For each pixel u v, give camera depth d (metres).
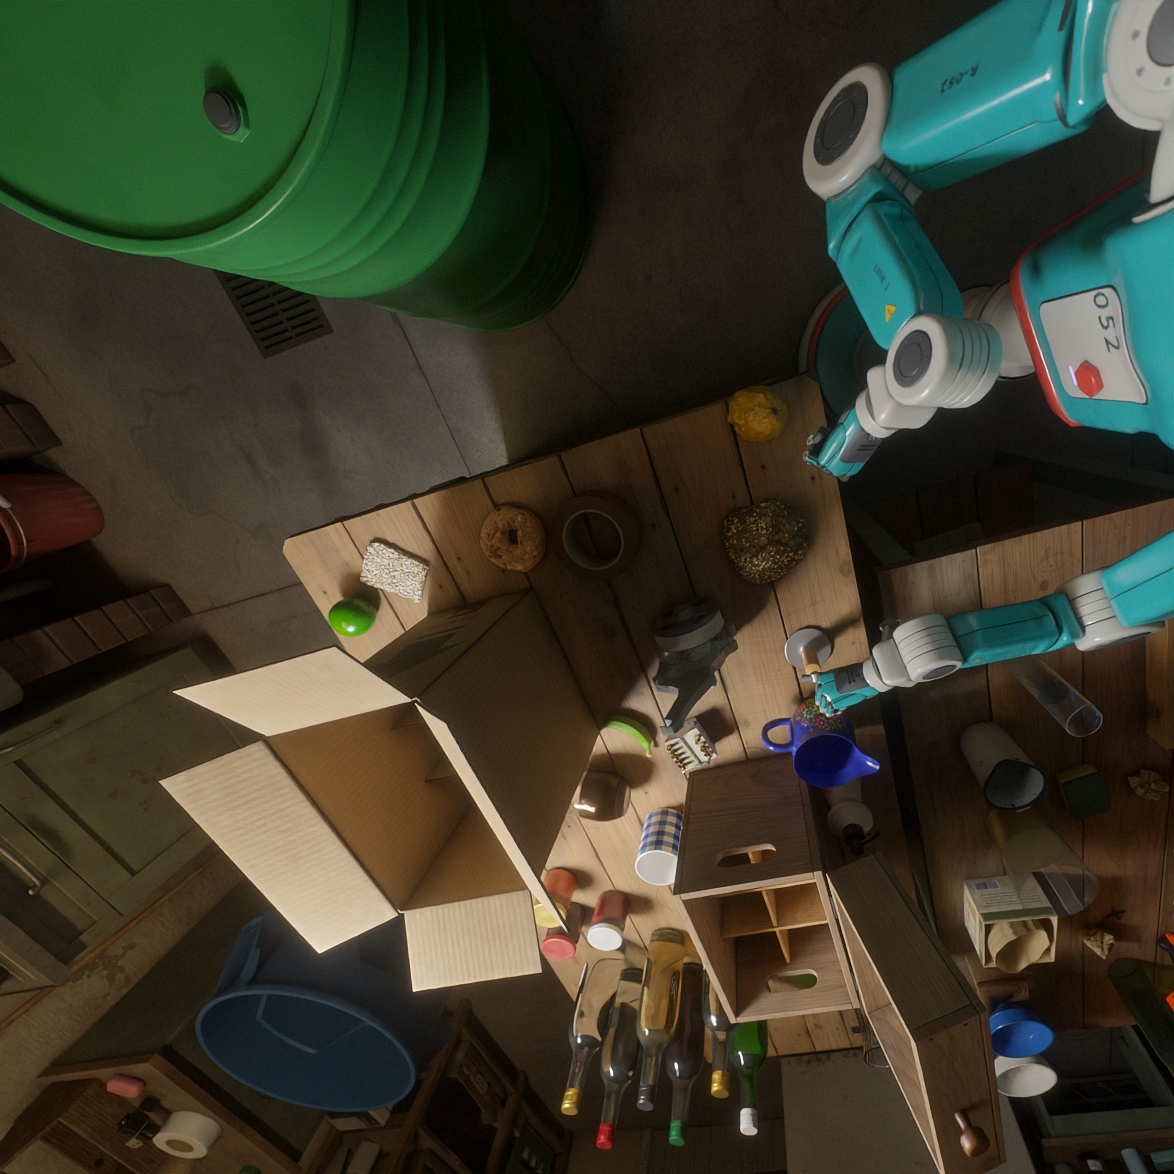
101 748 1.469
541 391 1.454
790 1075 2.639
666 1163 3.005
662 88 1.177
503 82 0.802
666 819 0.918
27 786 1.313
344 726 0.614
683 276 1.326
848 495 1.465
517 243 1.005
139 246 0.589
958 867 1.060
